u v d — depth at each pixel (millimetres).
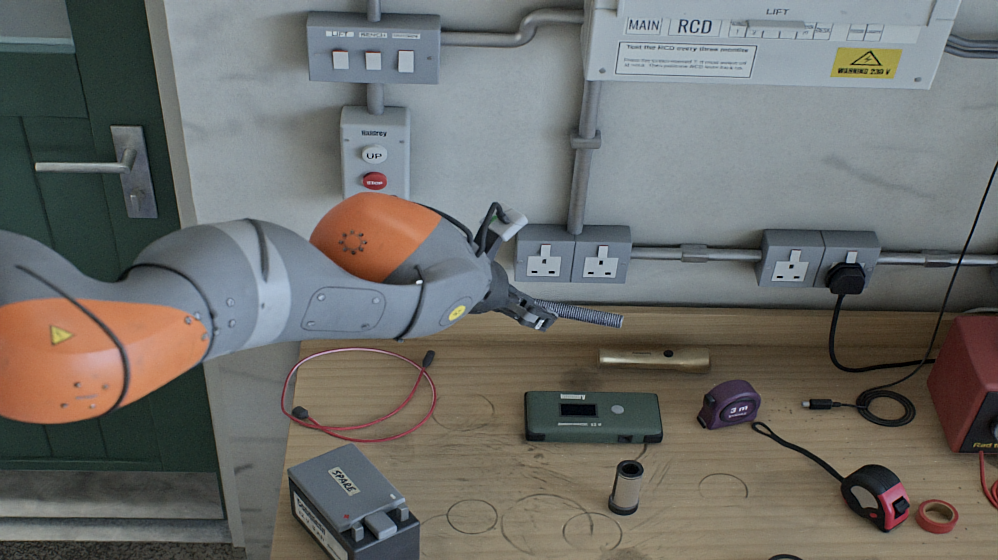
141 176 2004
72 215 2083
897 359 2015
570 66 1681
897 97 1727
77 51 1847
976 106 1740
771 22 1513
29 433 2471
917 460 1860
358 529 1584
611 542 1725
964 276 1968
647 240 1903
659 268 1944
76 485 2568
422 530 1726
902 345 2028
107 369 1088
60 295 1094
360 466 1671
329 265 1284
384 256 1352
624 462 1722
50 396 1073
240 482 2300
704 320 1979
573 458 1833
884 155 1797
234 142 1759
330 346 1978
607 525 1746
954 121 1757
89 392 1086
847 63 1568
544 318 1582
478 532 1728
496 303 1550
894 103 1734
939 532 1759
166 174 2011
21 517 2644
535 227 1867
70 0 1788
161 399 2390
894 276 1965
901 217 1880
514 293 1591
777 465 1840
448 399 1907
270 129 1745
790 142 1778
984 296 2000
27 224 2094
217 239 1230
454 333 1989
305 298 1265
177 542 2634
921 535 1758
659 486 1801
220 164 1786
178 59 1662
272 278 1238
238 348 1259
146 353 1115
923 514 1762
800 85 1591
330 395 1902
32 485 2566
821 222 1884
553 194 1836
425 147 1772
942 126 1763
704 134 1765
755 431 1887
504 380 1941
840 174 1820
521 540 1721
